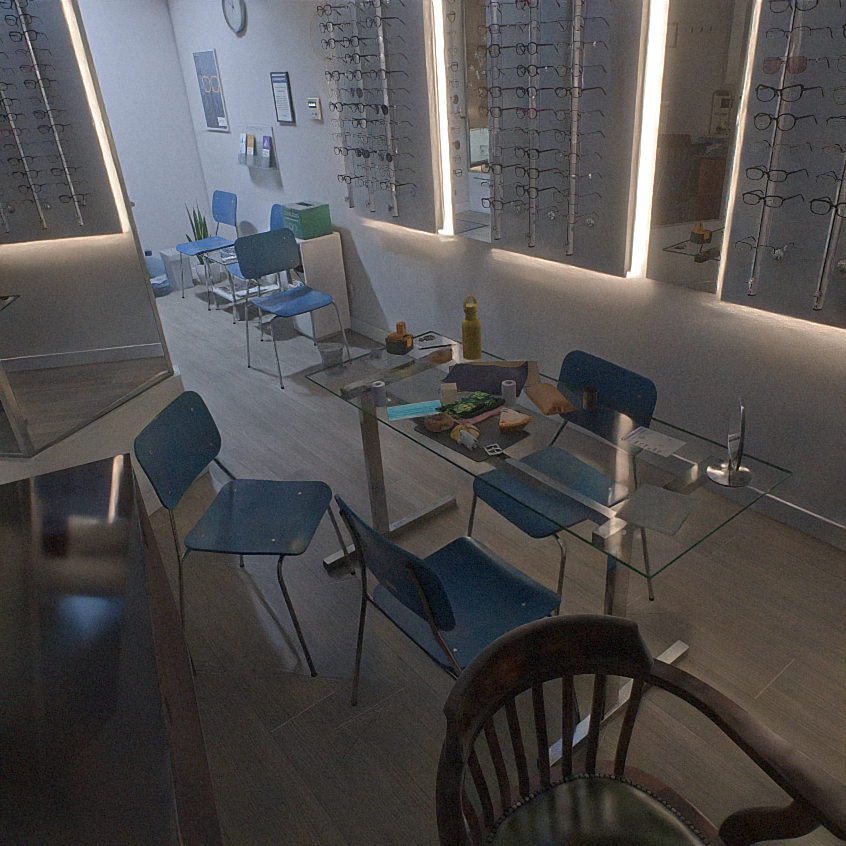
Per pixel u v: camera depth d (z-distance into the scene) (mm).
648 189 2781
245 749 2069
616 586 1795
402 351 2674
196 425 2357
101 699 1219
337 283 4833
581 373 2402
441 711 2136
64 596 1464
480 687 1211
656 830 1290
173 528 2178
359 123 3722
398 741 2055
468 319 2539
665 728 2030
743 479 1796
